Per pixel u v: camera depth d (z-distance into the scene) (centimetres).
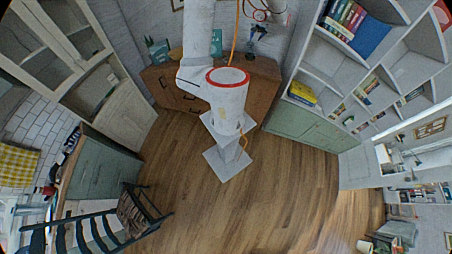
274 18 19.8
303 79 65.2
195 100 88.7
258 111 77.7
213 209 80.4
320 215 59.9
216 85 20.4
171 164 101.4
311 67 46.7
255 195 87.3
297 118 75.9
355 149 60.4
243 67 50.7
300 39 28.2
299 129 87.1
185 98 82.7
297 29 28.2
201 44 19.0
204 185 92.6
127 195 42.7
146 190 82.2
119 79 61.1
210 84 21.2
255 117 85.6
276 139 116.2
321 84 57.5
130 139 84.8
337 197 65.1
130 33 39.3
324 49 30.6
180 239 57.0
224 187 92.1
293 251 41.0
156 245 44.6
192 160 104.7
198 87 25.8
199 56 21.9
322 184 81.9
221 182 94.5
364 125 34.4
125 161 65.2
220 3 28.5
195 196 86.4
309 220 60.8
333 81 43.8
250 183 93.6
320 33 18.5
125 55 53.0
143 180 87.8
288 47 48.6
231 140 37.4
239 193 88.9
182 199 83.5
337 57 27.8
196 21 12.6
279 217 71.6
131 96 71.6
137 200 47.0
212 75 22.6
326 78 42.2
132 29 35.9
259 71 49.1
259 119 86.1
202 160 105.0
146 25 38.0
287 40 43.5
